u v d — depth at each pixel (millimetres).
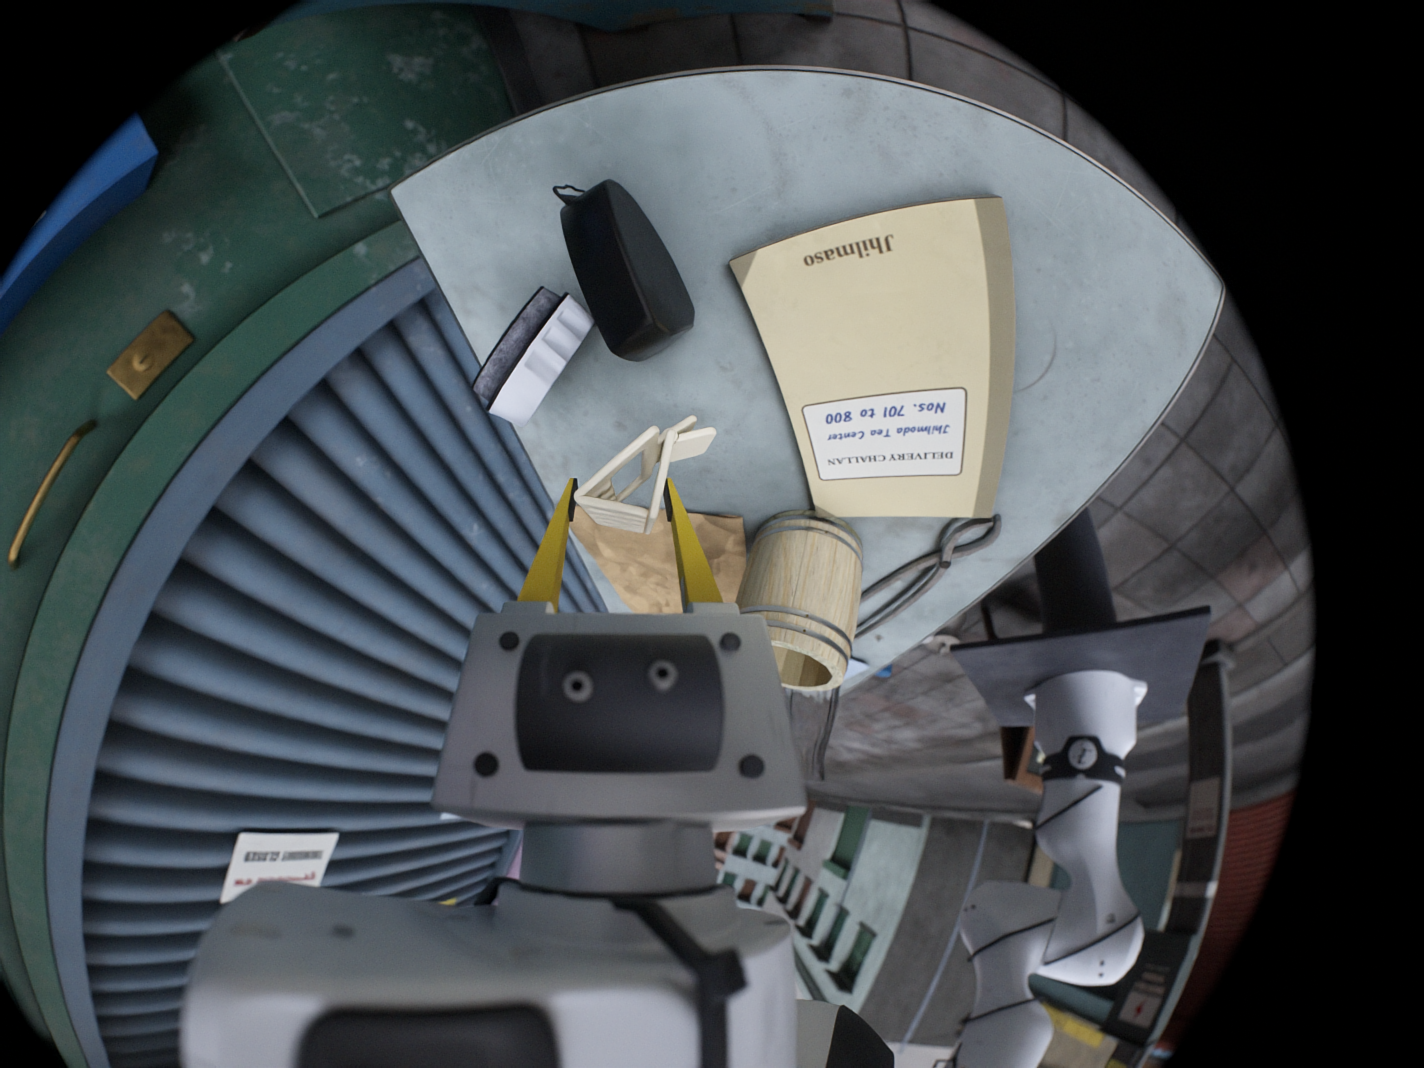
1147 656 170
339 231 248
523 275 186
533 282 190
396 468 509
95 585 157
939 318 107
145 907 206
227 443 250
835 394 177
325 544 434
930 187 61
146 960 172
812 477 243
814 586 256
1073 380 86
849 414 184
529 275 185
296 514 382
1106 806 183
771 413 223
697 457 294
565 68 231
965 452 159
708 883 72
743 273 137
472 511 686
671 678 73
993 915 239
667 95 66
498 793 77
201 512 249
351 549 483
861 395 169
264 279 212
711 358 204
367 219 266
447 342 496
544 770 80
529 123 89
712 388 226
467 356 536
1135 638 172
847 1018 79
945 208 62
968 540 221
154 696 250
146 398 165
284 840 442
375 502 501
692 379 225
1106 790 190
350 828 592
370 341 378
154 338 142
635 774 80
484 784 79
